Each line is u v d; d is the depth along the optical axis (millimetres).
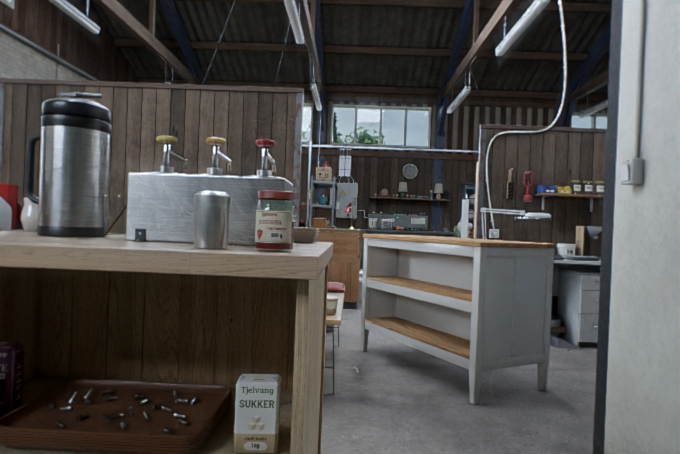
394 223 10405
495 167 4700
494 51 9390
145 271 807
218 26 9212
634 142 1762
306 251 925
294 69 10201
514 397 2812
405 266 3727
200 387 1254
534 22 8762
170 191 1058
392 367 3314
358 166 10620
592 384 3116
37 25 7310
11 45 6751
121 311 1411
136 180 1059
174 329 1406
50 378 1407
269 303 1401
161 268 806
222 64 10214
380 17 8791
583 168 4680
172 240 1058
